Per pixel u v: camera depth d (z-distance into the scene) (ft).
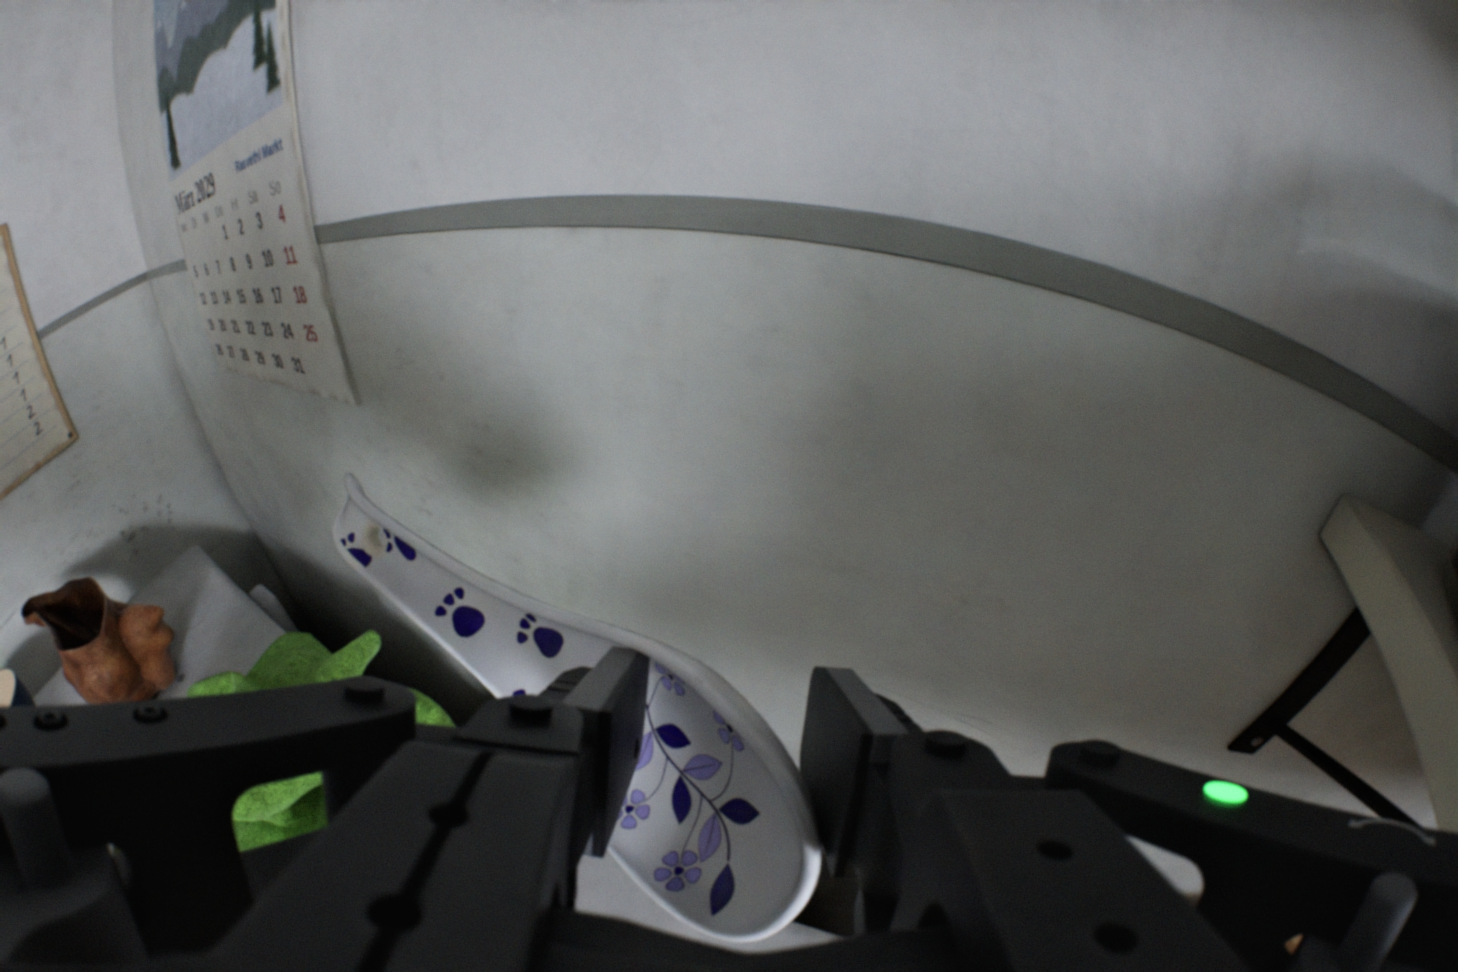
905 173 0.434
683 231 0.556
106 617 0.933
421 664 1.871
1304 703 0.456
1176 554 0.495
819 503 0.689
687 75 0.453
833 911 1.782
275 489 1.643
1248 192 0.273
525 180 0.594
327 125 0.648
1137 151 0.317
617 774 0.223
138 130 0.904
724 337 0.612
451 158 0.611
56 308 1.000
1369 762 0.409
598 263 0.621
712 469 0.730
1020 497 0.561
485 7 0.462
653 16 0.422
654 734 0.330
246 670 1.291
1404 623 0.195
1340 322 0.266
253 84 0.624
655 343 0.655
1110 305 0.403
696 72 0.448
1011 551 0.603
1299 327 0.301
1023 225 0.411
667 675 0.322
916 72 0.371
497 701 0.184
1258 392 0.358
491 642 0.367
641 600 0.970
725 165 0.499
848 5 0.355
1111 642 0.601
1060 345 0.452
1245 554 0.443
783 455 0.671
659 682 0.332
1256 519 0.417
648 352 0.666
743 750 0.278
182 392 1.704
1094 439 0.484
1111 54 0.277
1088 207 0.371
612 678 0.245
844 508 0.677
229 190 0.822
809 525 0.715
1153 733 0.646
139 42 0.673
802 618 0.823
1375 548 0.260
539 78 0.504
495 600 0.369
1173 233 0.339
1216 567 0.472
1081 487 0.518
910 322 0.512
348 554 0.377
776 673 0.932
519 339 0.741
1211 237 0.319
